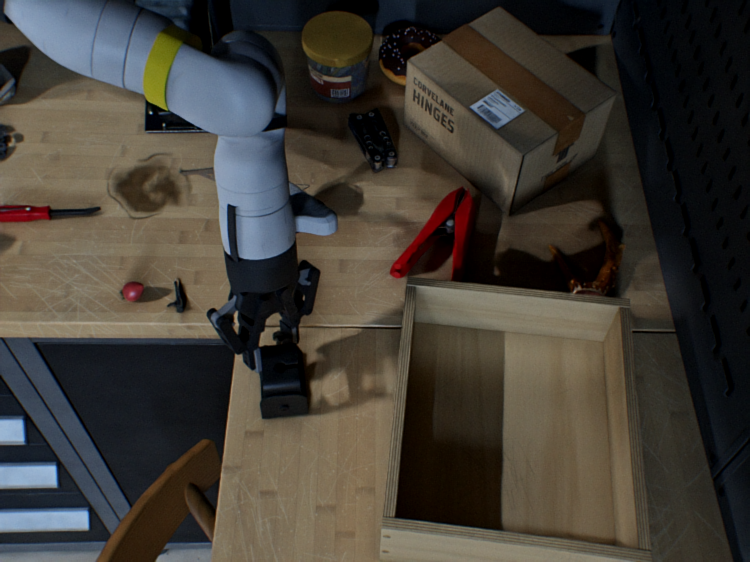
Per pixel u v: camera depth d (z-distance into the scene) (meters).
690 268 1.012
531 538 0.815
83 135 1.218
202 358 1.144
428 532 0.815
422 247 1.107
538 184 1.146
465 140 1.139
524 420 0.967
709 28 0.979
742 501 0.880
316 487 0.936
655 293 1.090
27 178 1.172
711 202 0.957
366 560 0.894
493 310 0.997
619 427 0.915
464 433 0.956
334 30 1.222
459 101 1.107
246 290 0.880
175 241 1.119
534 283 1.094
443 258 1.113
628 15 1.272
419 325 1.034
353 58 1.194
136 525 1.035
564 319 0.997
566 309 0.979
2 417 1.277
